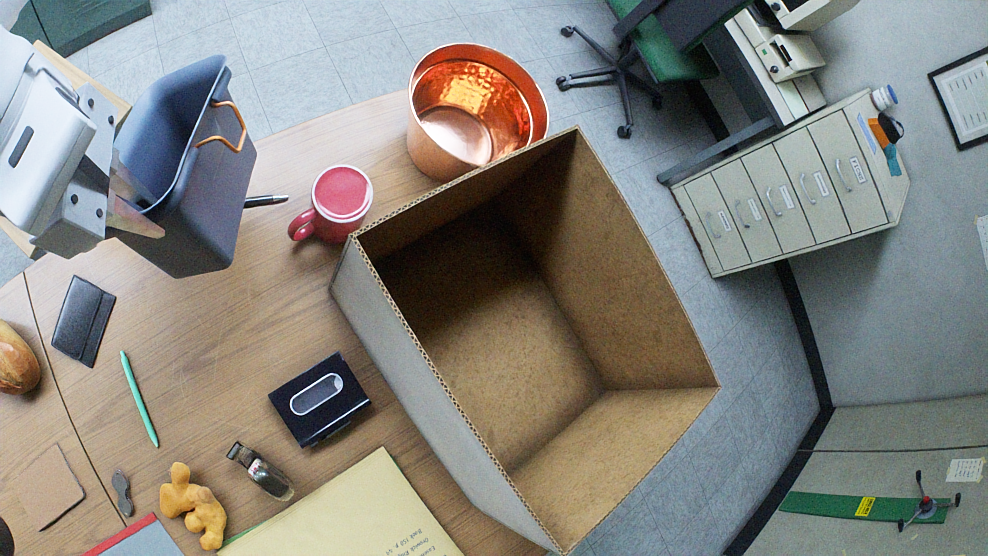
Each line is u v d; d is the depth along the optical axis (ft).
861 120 3.934
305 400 1.879
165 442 1.630
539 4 6.457
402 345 1.472
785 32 4.830
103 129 0.717
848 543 4.424
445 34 5.623
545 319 2.484
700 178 6.152
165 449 1.624
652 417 1.969
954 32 2.956
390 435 2.070
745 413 6.721
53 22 2.700
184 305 1.777
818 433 7.192
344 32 5.036
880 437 5.785
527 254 2.504
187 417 1.699
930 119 4.014
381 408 2.077
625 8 5.020
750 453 6.662
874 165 3.849
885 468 5.098
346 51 5.008
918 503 3.899
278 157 2.062
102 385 1.536
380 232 1.506
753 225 5.738
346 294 1.788
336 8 5.041
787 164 4.877
